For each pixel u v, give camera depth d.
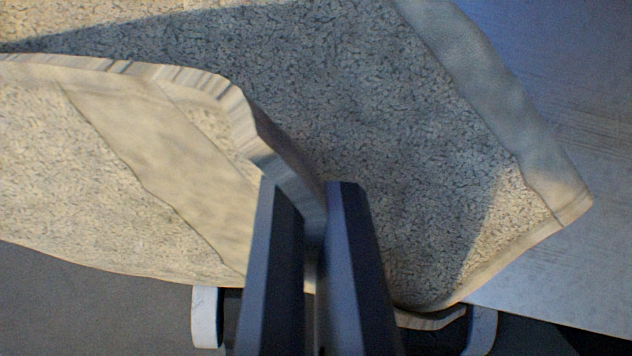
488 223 0.209
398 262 0.210
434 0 0.182
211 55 0.187
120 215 0.184
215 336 0.962
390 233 0.208
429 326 0.209
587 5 0.209
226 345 0.961
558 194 0.203
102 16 0.187
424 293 0.216
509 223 0.209
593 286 0.225
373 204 0.206
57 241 0.213
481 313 0.969
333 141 0.198
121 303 1.138
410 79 0.187
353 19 0.180
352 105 0.192
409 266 0.211
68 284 1.128
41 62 0.125
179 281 0.266
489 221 0.209
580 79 0.213
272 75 0.190
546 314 0.226
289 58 0.187
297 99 0.193
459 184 0.205
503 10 0.208
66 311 1.135
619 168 0.219
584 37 0.211
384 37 0.181
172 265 0.227
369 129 0.197
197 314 0.943
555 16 0.209
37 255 1.116
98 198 0.177
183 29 0.186
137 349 1.154
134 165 0.146
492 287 0.223
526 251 0.222
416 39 0.182
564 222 0.206
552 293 0.225
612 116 0.215
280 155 0.081
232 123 0.081
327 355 0.078
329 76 0.188
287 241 0.085
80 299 1.133
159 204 0.168
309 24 0.182
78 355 1.150
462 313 0.275
